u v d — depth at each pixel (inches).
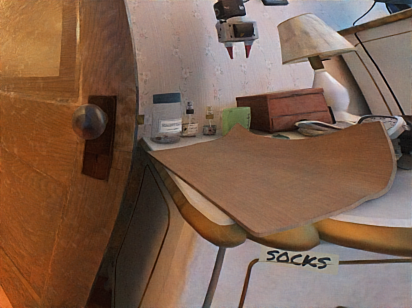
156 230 3.36
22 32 19.10
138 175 12.98
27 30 18.29
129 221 8.63
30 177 10.34
